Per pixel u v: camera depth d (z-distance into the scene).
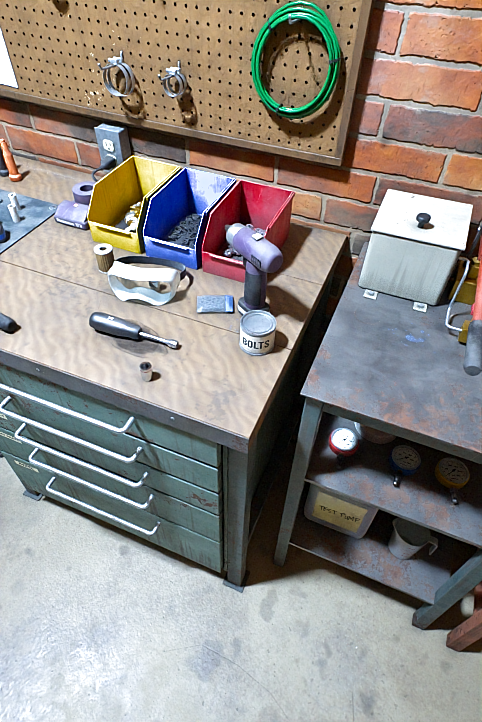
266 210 1.196
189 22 1.021
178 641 1.388
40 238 1.195
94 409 0.969
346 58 0.974
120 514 1.376
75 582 1.492
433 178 1.065
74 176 1.421
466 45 0.889
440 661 1.371
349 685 1.326
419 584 1.306
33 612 1.435
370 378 0.898
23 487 1.707
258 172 1.218
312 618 1.435
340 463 1.102
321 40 0.948
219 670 1.342
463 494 1.076
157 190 1.135
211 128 1.163
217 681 1.325
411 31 0.906
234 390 0.871
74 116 1.324
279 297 1.057
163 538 1.373
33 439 1.242
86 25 1.113
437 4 0.867
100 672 1.336
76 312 1.009
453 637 1.357
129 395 0.860
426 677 1.344
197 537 1.255
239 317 1.009
